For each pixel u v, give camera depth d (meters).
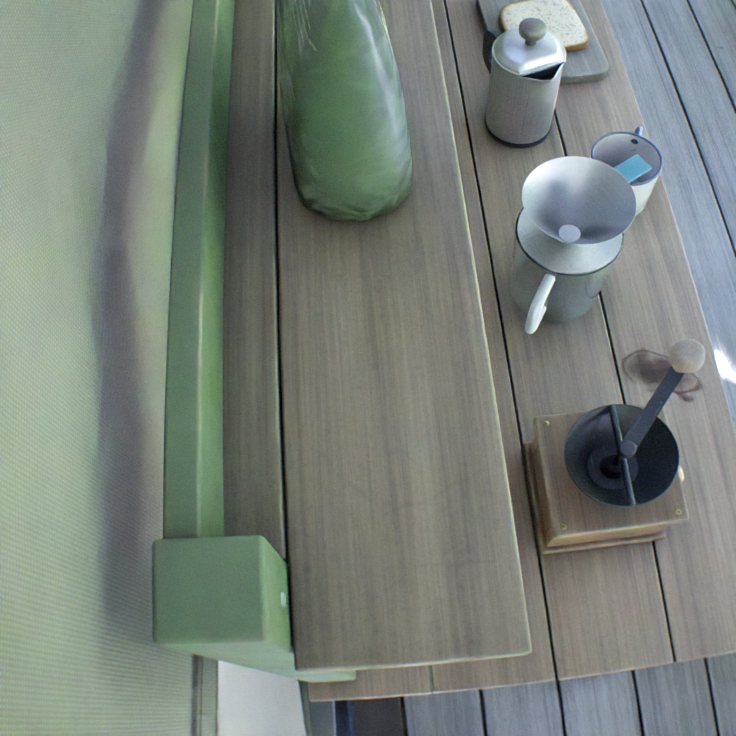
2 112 0.314
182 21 0.680
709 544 0.844
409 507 0.393
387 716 1.486
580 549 0.839
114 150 0.473
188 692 0.433
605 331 0.988
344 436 0.413
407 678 0.774
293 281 0.461
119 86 0.482
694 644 0.785
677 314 0.999
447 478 0.401
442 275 0.463
